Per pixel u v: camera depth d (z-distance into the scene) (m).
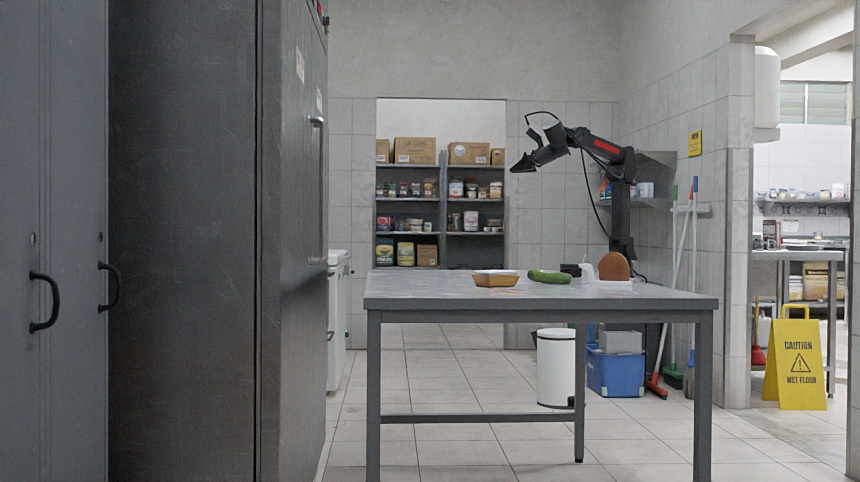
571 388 4.503
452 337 7.364
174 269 1.889
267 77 1.895
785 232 9.524
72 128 1.487
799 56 8.797
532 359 6.168
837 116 12.616
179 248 1.888
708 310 2.141
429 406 4.526
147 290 1.886
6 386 1.237
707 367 2.144
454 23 6.567
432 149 8.866
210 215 1.891
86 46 1.553
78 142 1.517
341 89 6.526
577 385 3.451
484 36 6.582
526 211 6.628
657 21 5.691
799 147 9.515
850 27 7.650
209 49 1.884
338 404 4.559
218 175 1.890
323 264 3.131
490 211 9.325
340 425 4.079
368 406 2.081
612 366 4.754
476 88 6.586
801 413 4.423
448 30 6.565
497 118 9.310
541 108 6.619
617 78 6.650
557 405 4.499
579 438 3.456
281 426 1.927
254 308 1.909
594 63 6.637
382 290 2.303
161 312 1.889
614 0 6.636
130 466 1.891
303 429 2.430
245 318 1.900
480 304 2.087
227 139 1.890
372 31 6.531
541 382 4.560
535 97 6.615
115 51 1.872
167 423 1.894
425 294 2.178
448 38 6.566
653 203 5.281
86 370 1.564
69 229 1.477
